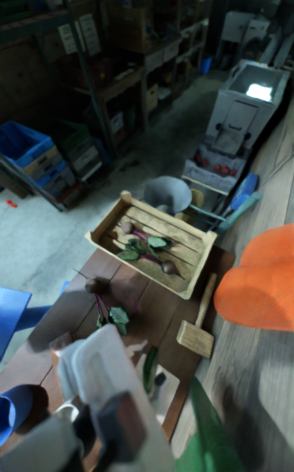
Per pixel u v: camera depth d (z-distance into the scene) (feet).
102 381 0.613
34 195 5.991
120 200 2.190
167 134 7.881
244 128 3.621
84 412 1.097
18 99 4.361
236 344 1.216
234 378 1.052
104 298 1.843
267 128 5.034
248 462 0.691
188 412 1.338
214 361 1.373
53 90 5.017
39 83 4.600
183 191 2.948
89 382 0.586
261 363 0.913
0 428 1.299
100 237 2.164
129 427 0.401
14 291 1.915
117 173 6.575
